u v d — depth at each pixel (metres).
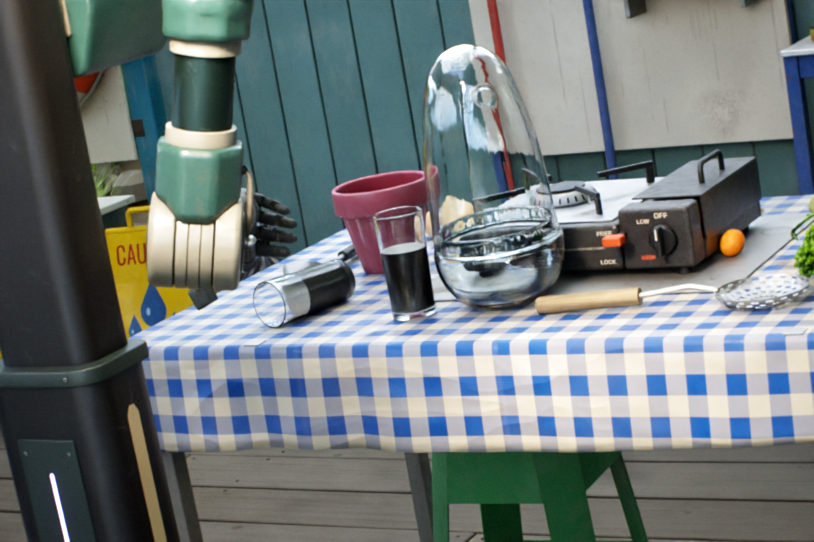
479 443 2.336
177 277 1.832
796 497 3.668
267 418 2.488
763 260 2.447
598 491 3.897
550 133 4.592
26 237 1.745
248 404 2.496
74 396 1.756
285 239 2.394
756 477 3.814
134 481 1.791
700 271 2.446
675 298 2.352
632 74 4.444
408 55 4.808
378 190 2.705
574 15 4.471
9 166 1.731
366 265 2.770
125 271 4.938
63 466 1.785
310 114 5.000
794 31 4.267
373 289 2.677
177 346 2.544
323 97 4.966
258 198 2.365
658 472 3.945
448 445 2.357
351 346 2.399
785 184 4.426
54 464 1.789
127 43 1.822
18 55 1.695
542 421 2.286
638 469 3.984
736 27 4.287
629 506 3.033
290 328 2.535
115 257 4.948
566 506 2.822
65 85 1.737
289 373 2.450
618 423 2.233
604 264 2.481
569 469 2.823
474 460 2.851
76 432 1.767
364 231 2.737
